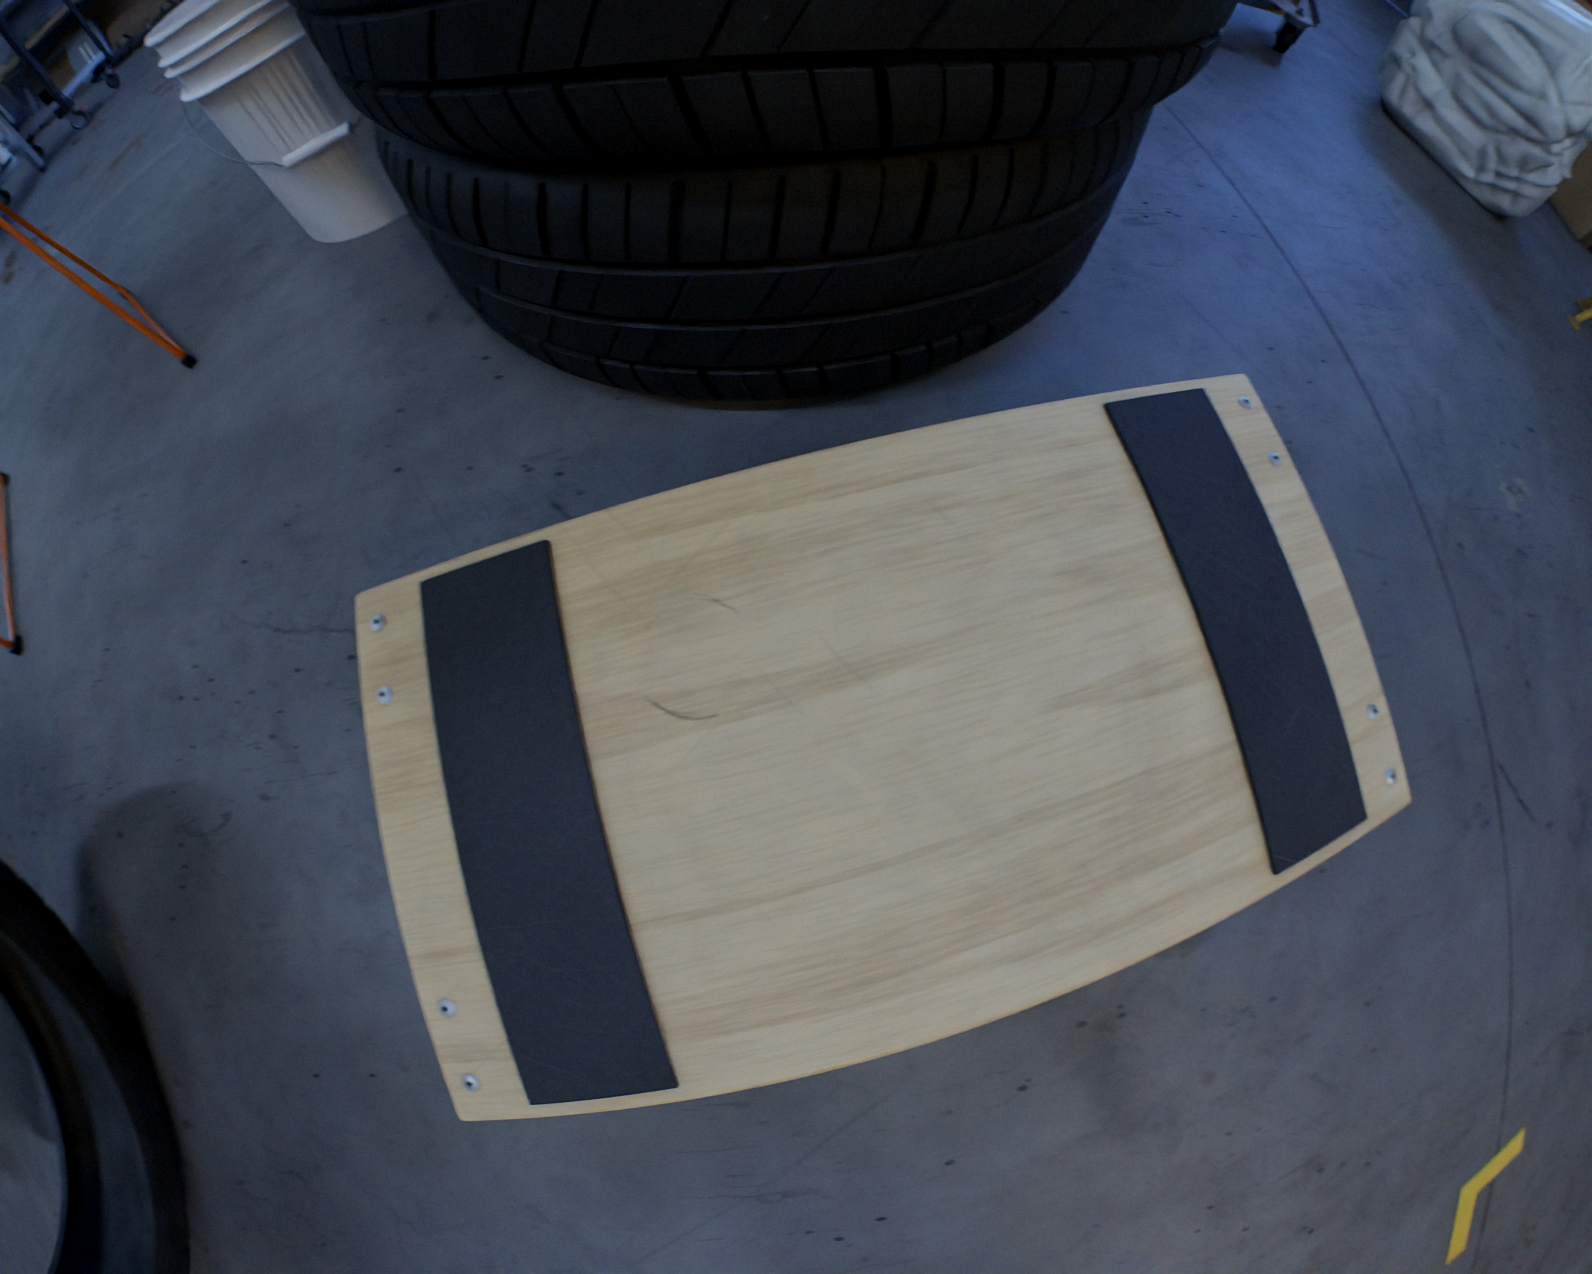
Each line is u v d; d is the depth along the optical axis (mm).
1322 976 360
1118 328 498
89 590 462
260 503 474
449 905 277
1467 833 378
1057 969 266
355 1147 338
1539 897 352
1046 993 264
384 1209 323
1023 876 278
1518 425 488
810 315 367
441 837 285
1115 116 245
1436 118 576
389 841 284
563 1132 351
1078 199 339
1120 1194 328
